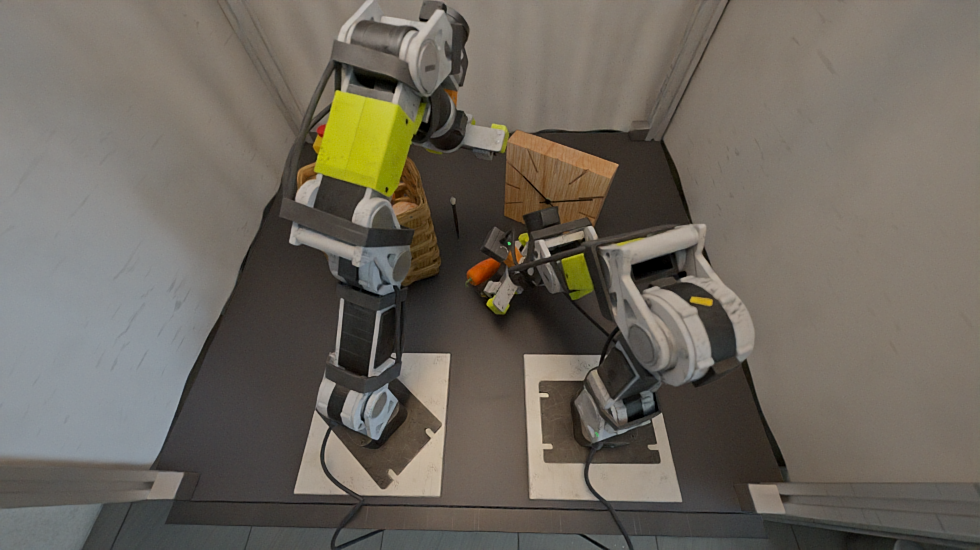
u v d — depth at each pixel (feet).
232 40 2.317
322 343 2.121
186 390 4.540
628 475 1.699
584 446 1.742
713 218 2.307
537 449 1.766
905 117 1.223
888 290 1.289
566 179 2.030
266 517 1.680
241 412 1.924
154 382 1.829
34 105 1.341
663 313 0.849
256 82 2.549
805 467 1.628
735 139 2.103
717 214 2.266
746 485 1.608
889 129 1.273
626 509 1.658
